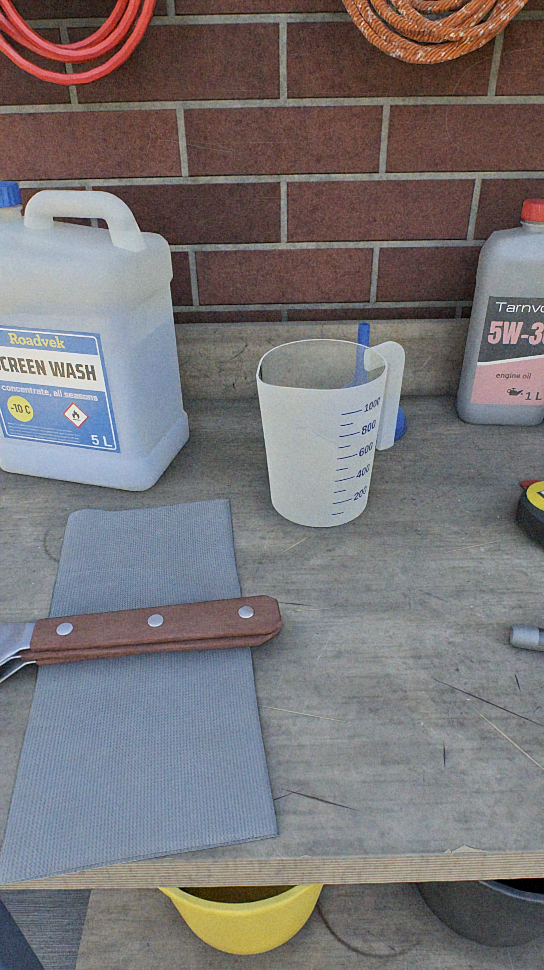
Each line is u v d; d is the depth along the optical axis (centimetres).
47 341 57.7
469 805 37.3
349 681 45.0
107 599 52.0
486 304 68.3
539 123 67.8
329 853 35.1
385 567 55.1
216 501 63.3
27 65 58.1
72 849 35.2
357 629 49.1
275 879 36.5
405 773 39.1
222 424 77.3
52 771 39.3
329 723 42.2
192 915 80.3
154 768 39.4
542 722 41.9
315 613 50.6
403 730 41.6
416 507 62.4
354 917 93.2
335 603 51.5
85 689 44.5
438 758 39.9
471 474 67.2
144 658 46.8
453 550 56.8
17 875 34.1
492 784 38.4
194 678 45.2
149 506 63.2
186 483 66.6
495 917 80.6
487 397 74.0
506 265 65.3
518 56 64.2
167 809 37.1
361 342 70.5
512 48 63.8
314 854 35.1
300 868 35.6
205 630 45.3
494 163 70.0
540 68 64.8
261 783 38.4
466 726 41.8
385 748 40.5
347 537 58.6
